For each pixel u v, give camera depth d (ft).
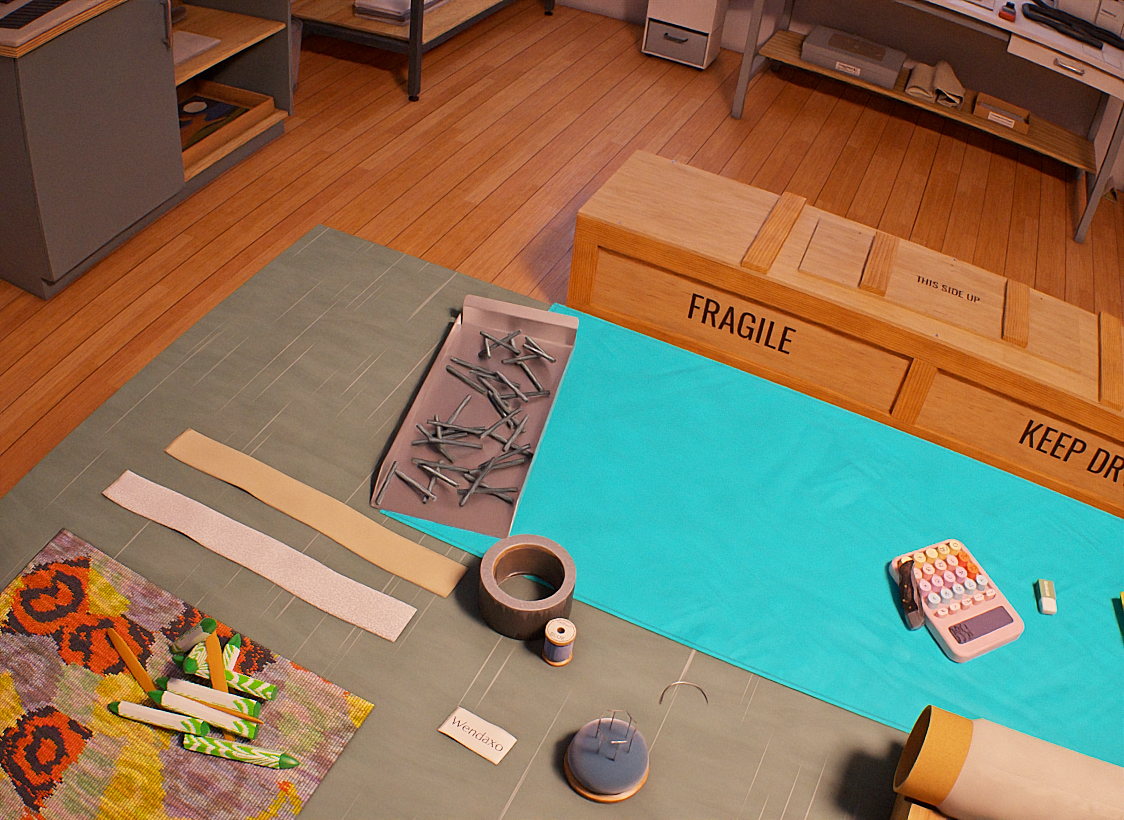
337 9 13.223
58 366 8.502
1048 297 8.757
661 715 3.315
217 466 3.903
